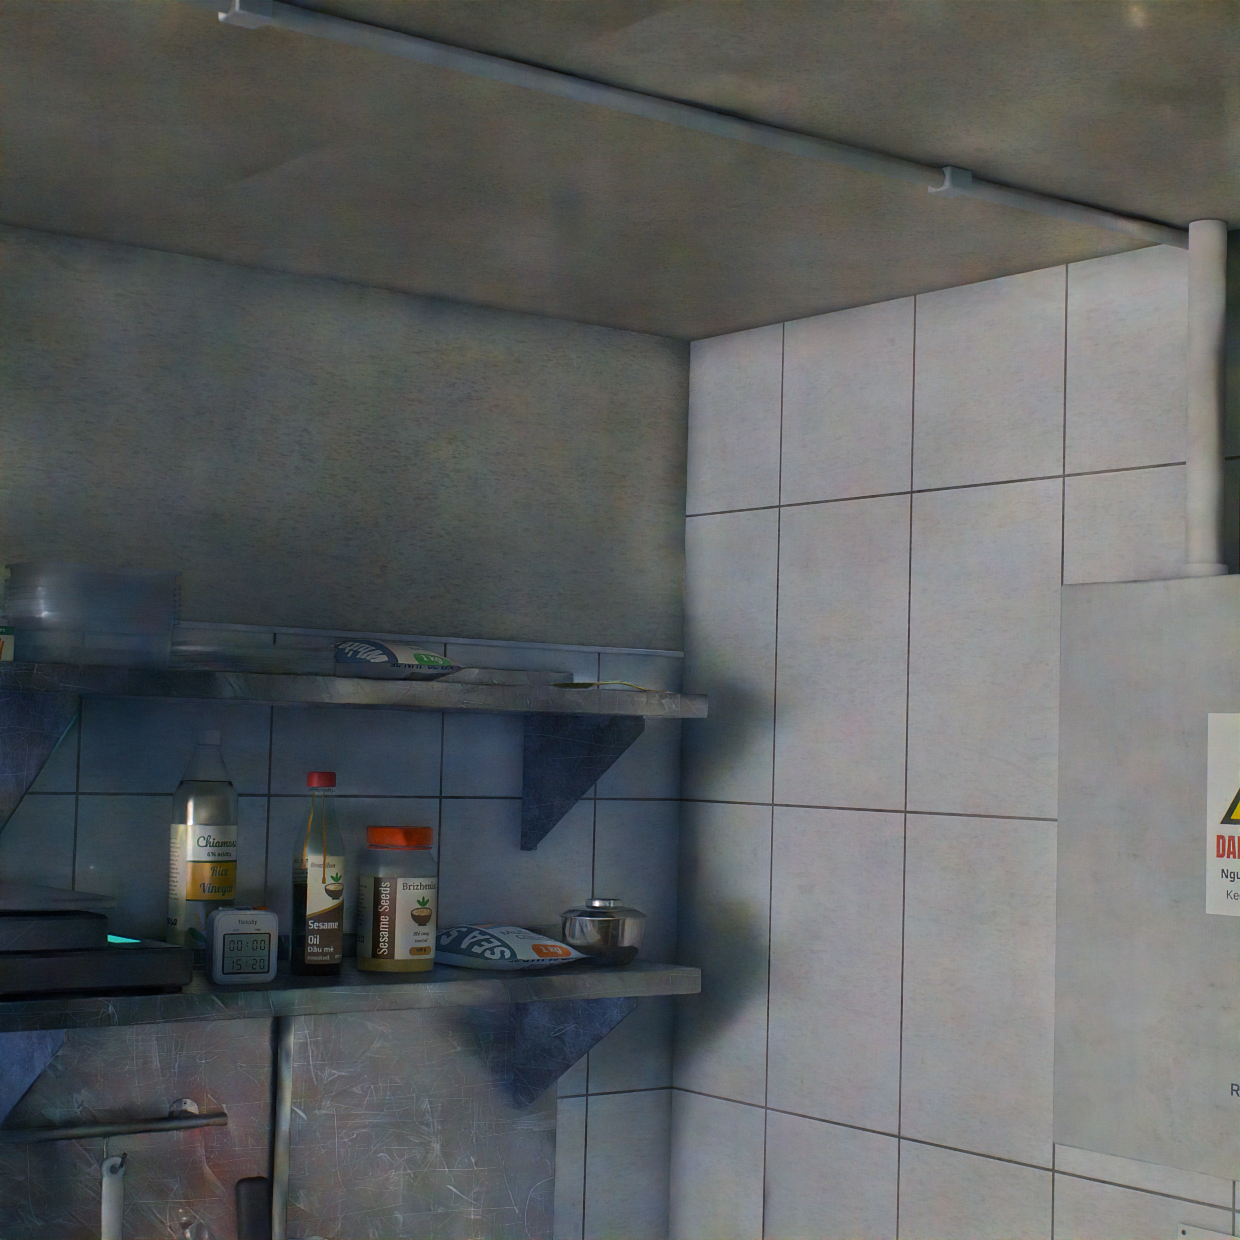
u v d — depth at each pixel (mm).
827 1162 2845
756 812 2994
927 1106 2710
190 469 2686
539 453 3000
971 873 2675
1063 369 2605
